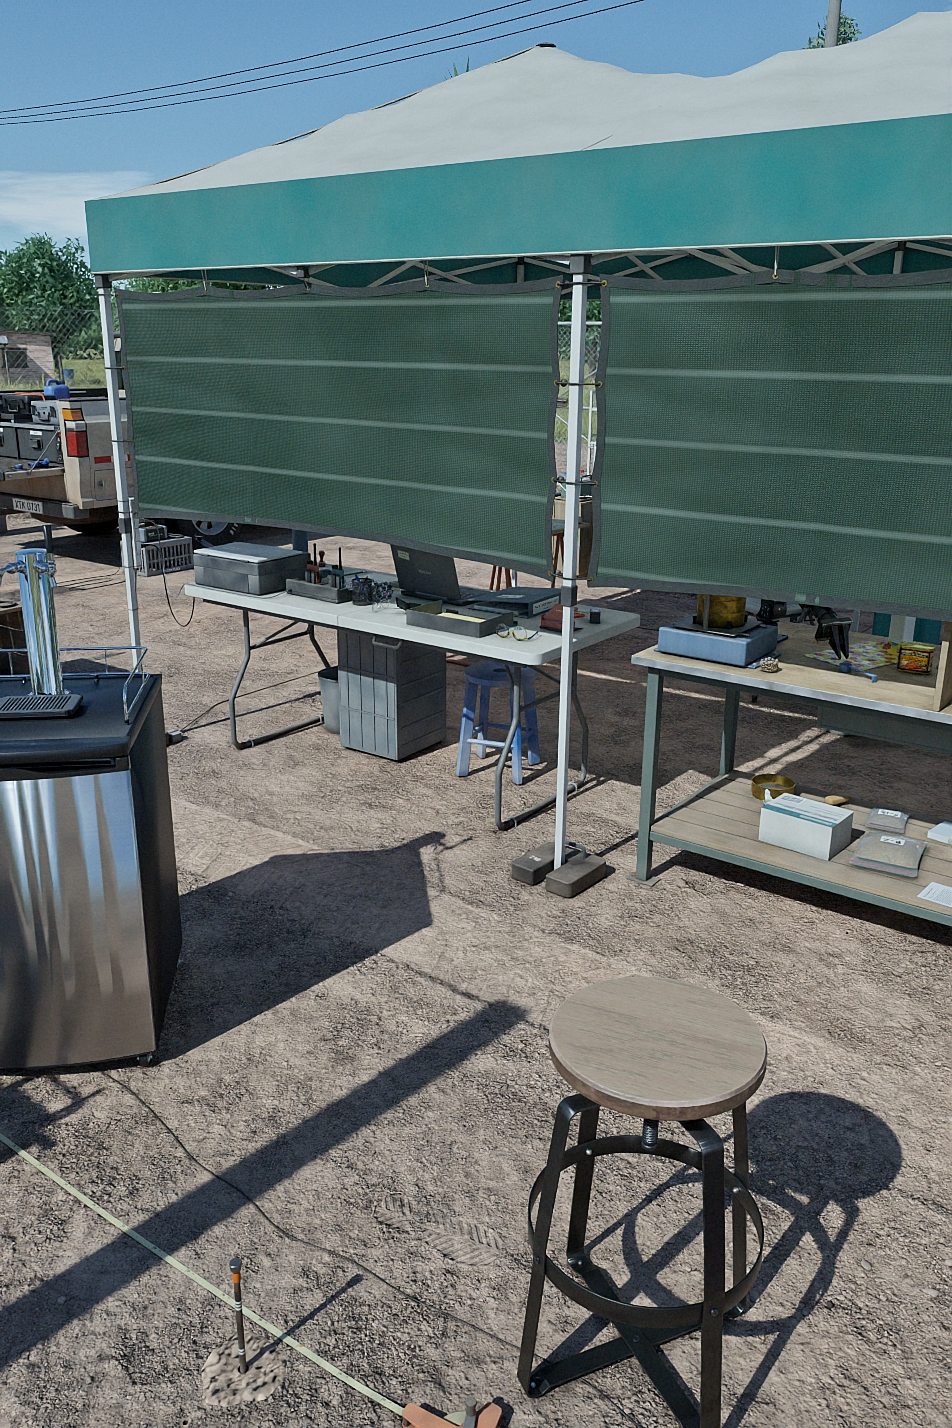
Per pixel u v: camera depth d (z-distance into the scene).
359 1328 2.074
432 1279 2.184
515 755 4.601
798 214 2.808
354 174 3.574
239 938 3.422
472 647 3.942
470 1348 2.035
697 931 3.494
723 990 3.176
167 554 8.742
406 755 4.886
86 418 8.337
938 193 2.609
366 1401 1.931
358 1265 2.212
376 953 3.347
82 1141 2.549
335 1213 2.347
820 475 3.010
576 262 3.204
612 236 3.109
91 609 7.567
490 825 4.246
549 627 4.111
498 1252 2.250
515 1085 2.755
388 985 3.181
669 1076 1.716
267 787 4.583
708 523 3.207
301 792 4.536
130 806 2.580
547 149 3.258
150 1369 1.986
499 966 3.284
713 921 3.556
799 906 3.658
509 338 3.437
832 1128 2.619
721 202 2.912
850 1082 2.784
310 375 3.983
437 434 3.717
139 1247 2.253
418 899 3.674
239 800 4.450
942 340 2.739
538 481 3.523
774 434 3.043
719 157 2.886
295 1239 2.274
